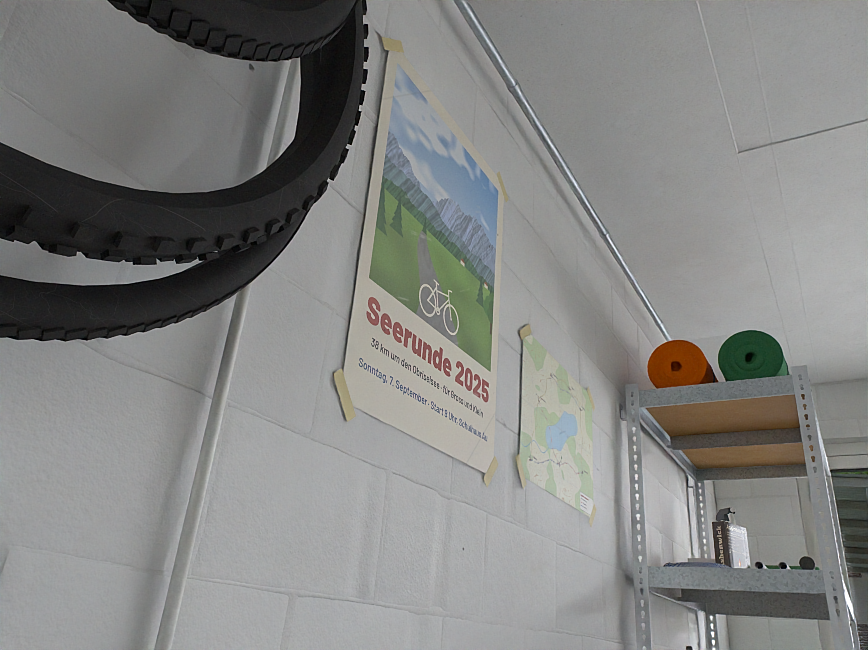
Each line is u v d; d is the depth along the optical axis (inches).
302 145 25.01
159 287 20.82
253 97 30.00
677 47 56.24
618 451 71.35
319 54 30.24
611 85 60.54
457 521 39.78
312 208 32.45
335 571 29.88
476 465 42.74
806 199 72.88
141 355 23.10
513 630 43.84
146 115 24.78
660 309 98.31
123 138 23.75
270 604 26.31
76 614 19.75
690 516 98.32
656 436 81.79
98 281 22.13
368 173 37.30
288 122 31.85
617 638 61.61
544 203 62.72
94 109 22.92
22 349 19.66
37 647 18.69
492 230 50.81
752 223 77.59
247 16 19.67
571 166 71.04
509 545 45.27
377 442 34.06
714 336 104.94
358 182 36.28
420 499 36.72
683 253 84.41
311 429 30.02
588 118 64.49
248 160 29.12
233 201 20.91
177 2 17.68
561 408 57.86
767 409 75.05
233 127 28.64
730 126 63.97
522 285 54.84
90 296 18.72
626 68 58.67
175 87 26.19
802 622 105.67
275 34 20.85
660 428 84.11
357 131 37.01
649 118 63.86
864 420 112.71
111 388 21.93
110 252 17.50
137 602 21.47
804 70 57.40
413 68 43.65
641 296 83.75
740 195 73.17
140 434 22.59
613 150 68.28
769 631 107.34
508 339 50.62
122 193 17.64
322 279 32.24
